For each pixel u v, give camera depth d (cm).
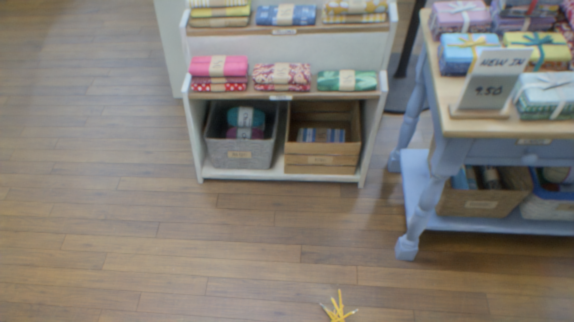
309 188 169.3
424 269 145.3
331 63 137.3
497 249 146.9
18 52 243.9
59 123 205.8
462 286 140.7
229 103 179.5
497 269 142.8
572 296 135.4
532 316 133.1
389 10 129.1
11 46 248.1
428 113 186.0
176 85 202.2
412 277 144.1
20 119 210.4
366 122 157.7
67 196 179.2
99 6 263.9
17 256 164.5
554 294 136.3
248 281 149.2
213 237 160.8
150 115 202.7
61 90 220.2
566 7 109.4
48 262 161.6
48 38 249.1
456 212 138.6
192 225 164.8
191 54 140.7
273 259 153.1
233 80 136.6
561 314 132.6
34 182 185.6
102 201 175.9
